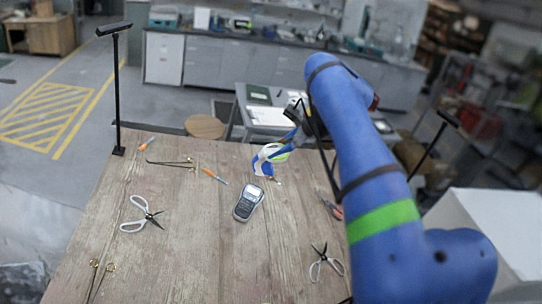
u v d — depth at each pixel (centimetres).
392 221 14.8
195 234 75.3
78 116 293.9
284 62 279.0
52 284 59.8
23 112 302.6
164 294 56.7
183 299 54.5
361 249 16.9
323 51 252.6
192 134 164.7
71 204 181.1
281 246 64.0
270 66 288.1
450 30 277.8
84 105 316.0
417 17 203.8
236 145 116.3
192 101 316.7
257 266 59.7
